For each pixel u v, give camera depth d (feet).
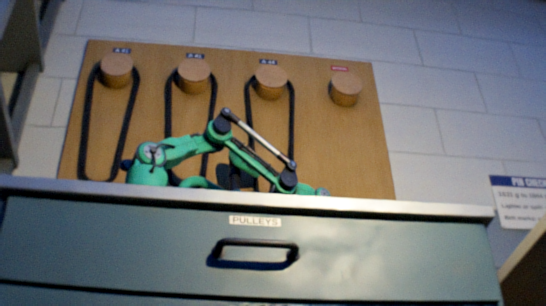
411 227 3.946
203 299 3.581
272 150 5.055
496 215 6.306
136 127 6.203
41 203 3.621
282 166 6.194
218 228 3.725
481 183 6.538
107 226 3.607
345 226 3.875
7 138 5.352
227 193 3.839
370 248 3.805
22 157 5.822
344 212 3.919
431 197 6.318
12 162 5.603
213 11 7.533
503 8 8.630
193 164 6.040
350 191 6.138
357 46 7.548
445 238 3.934
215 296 3.469
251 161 5.043
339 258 3.729
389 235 3.884
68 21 7.063
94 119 6.179
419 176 6.461
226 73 6.848
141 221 3.667
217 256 3.600
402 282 3.691
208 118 6.419
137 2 7.436
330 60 7.237
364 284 3.646
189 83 6.462
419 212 3.980
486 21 8.348
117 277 3.421
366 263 3.736
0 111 5.084
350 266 3.706
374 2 8.155
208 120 6.403
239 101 6.627
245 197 3.842
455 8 8.400
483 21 8.334
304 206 3.872
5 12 4.943
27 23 5.942
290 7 7.804
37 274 3.341
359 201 3.958
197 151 4.982
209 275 3.527
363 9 8.020
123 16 7.247
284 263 3.651
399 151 6.626
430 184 6.419
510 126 7.148
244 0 7.751
